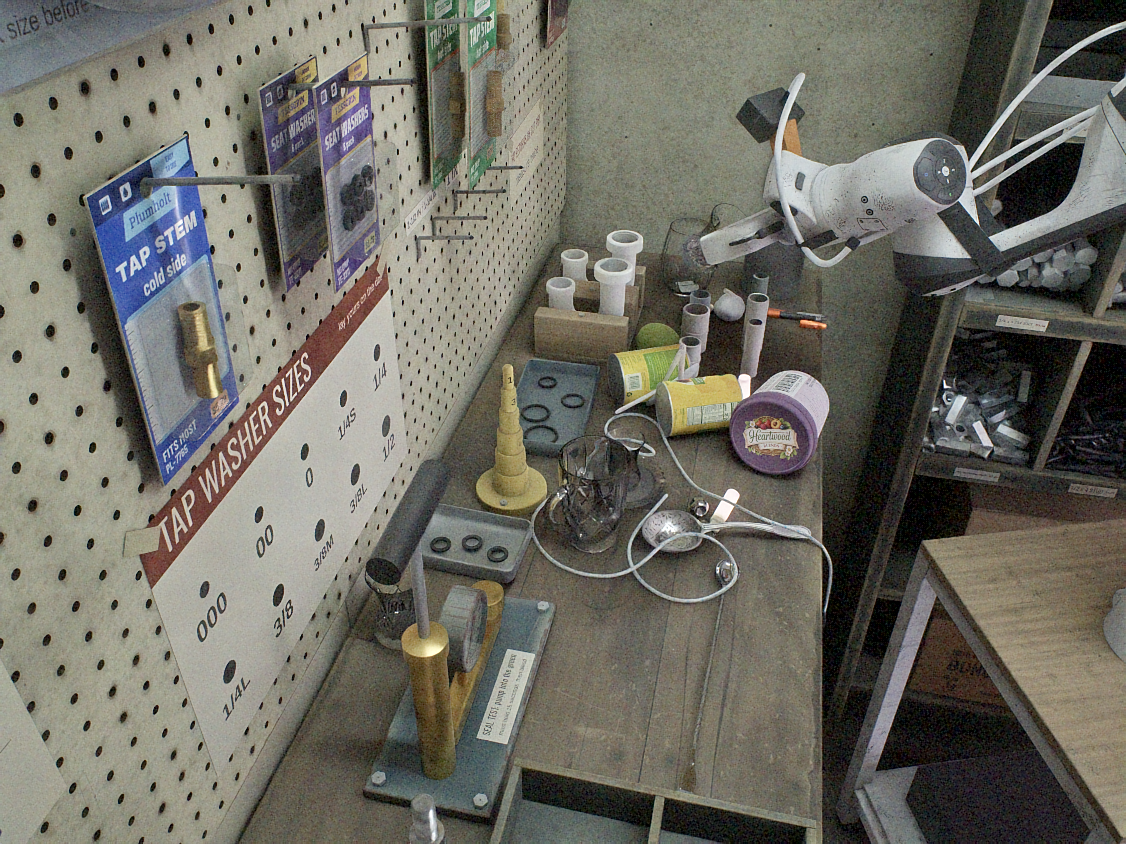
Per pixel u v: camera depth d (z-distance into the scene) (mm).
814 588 1057
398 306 967
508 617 1006
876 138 1591
